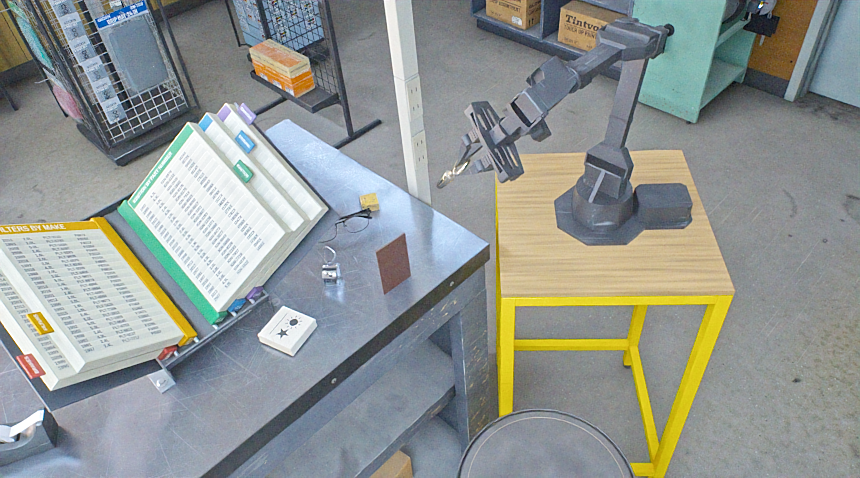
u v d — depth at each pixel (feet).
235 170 3.793
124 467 3.439
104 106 10.234
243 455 3.544
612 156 4.469
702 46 9.729
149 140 11.070
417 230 4.571
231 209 3.769
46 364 3.063
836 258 8.362
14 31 13.003
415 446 6.596
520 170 3.654
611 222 4.666
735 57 11.098
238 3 12.107
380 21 14.166
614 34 3.864
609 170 4.537
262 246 3.706
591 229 4.736
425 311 4.231
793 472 6.427
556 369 7.484
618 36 3.842
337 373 3.830
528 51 12.752
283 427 3.691
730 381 7.203
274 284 4.041
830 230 8.721
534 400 7.218
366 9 14.647
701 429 6.824
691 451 6.660
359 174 5.077
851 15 9.920
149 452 3.490
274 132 5.584
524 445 4.251
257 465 3.716
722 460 6.568
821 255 8.417
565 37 12.049
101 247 3.791
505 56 12.679
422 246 4.453
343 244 4.526
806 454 6.547
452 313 4.553
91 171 10.969
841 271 8.202
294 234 3.767
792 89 10.768
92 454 3.508
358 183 4.998
